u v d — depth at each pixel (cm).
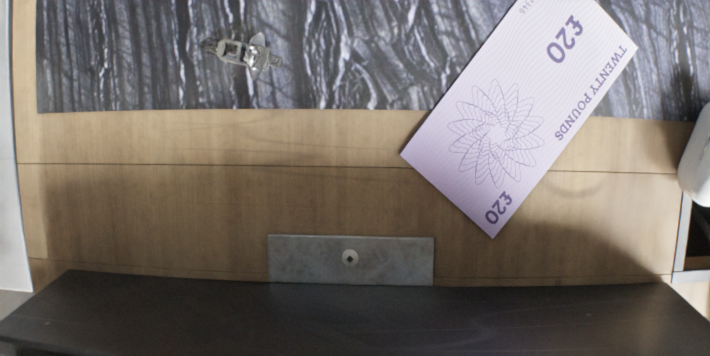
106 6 31.9
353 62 32.0
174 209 34.2
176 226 34.4
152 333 27.3
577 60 31.2
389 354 26.1
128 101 33.0
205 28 32.0
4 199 48.6
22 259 49.6
